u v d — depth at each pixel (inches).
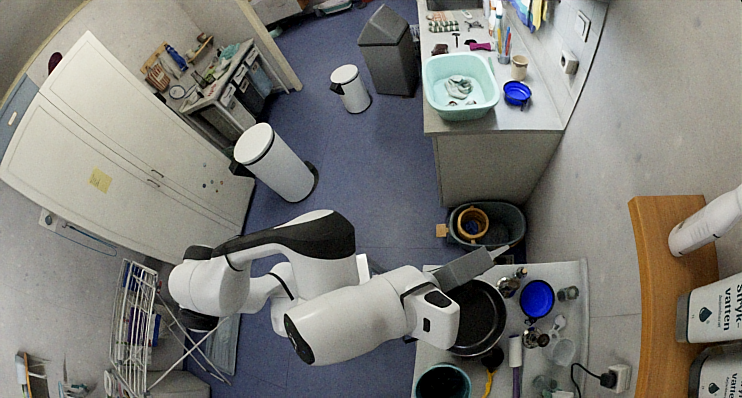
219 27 78.84
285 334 27.83
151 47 58.87
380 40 71.31
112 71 34.91
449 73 42.07
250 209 91.63
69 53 21.38
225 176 78.02
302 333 9.46
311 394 57.74
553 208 39.40
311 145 95.46
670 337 5.49
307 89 113.08
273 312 28.65
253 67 92.42
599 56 18.32
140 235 47.27
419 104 88.66
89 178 33.36
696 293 4.59
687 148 8.27
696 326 3.83
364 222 75.54
